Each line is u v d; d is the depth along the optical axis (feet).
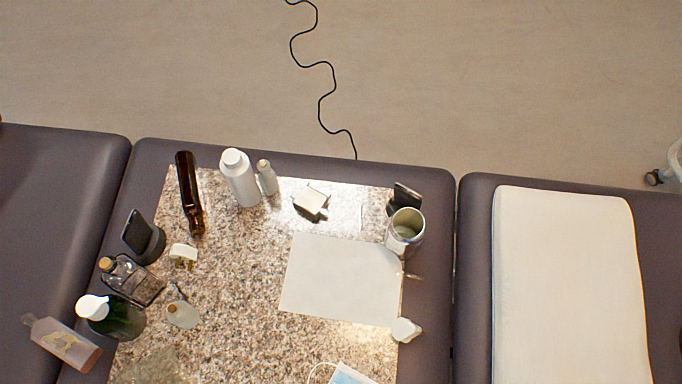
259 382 2.762
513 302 2.705
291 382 2.764
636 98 5.881
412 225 3.050
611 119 5.763
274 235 3.100
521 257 2.797
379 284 2.984
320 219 3.145
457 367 2.882
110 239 3.108
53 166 3.274
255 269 3.013
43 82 5.879
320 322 2.894
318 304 2.933
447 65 6.040
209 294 2.951
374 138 5.630
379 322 2.896
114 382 2.754
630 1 6.474
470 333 2.911
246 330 2.872
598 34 6.253
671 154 5.021
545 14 6.372
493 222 3.007
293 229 3.117
